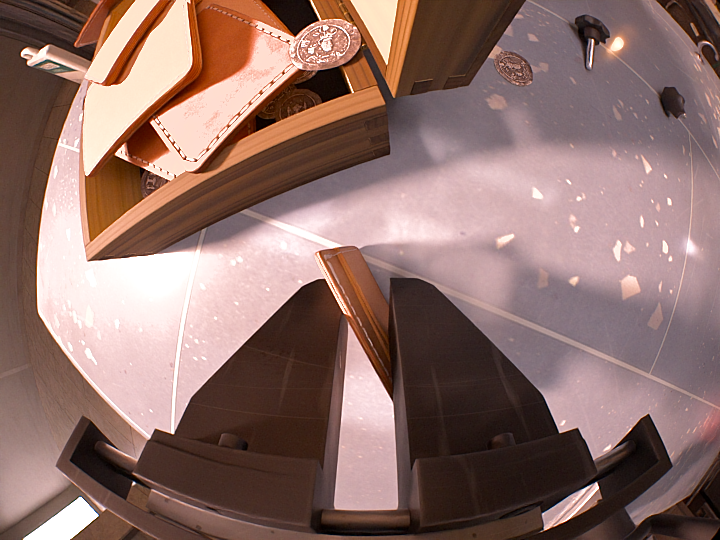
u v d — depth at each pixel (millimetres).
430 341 75
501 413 52
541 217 141
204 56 98
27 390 1480
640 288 130
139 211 109
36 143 1260
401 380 66
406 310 88
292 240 164
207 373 182
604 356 139
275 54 94
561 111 132
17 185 1187
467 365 66
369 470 170
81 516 1441
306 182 157
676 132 105
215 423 52
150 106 91
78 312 208
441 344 74
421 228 153
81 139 116
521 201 143
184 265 177
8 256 1248
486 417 52
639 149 121
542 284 144
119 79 93
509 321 149
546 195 140
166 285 181
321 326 83
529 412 50
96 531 682
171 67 85
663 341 126
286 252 165
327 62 90
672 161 112
